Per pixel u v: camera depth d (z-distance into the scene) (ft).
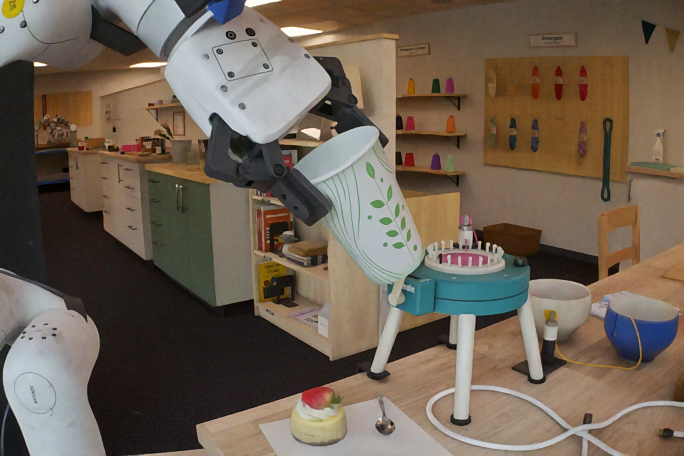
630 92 12.663
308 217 1.338
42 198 27.637
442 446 2.370
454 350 3.403
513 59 15.409
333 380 8.228
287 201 1.301
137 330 10.012
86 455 1.736
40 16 1.052
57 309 1.936
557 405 2.662
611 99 13.071
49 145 30.044
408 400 2.802
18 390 1.563
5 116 4.403
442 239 10.319
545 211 15.469
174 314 10.906
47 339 1.672
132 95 19.699
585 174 14.106
